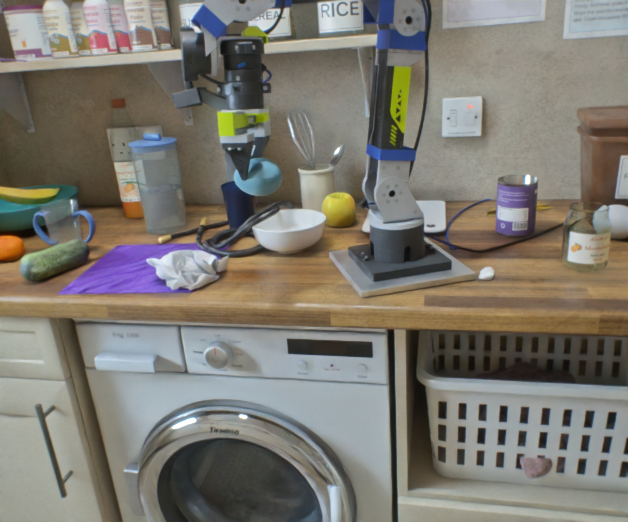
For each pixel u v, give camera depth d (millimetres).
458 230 1195
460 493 1039
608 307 832
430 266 961
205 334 1041
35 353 1101
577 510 994
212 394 1093
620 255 1008
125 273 1099
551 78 1263
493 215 1265
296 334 1002
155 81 1450
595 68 1238
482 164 1360
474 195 1390
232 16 796
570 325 834
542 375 1179
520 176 1154
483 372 1337
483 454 1055
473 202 1376
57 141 1569
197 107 1452
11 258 1207
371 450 1064
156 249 1218
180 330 1060
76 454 1169
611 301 849
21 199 1420
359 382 1013
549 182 1343
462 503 1031
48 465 1208
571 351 1279
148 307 976
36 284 1082
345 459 1084
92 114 1518
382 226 962
